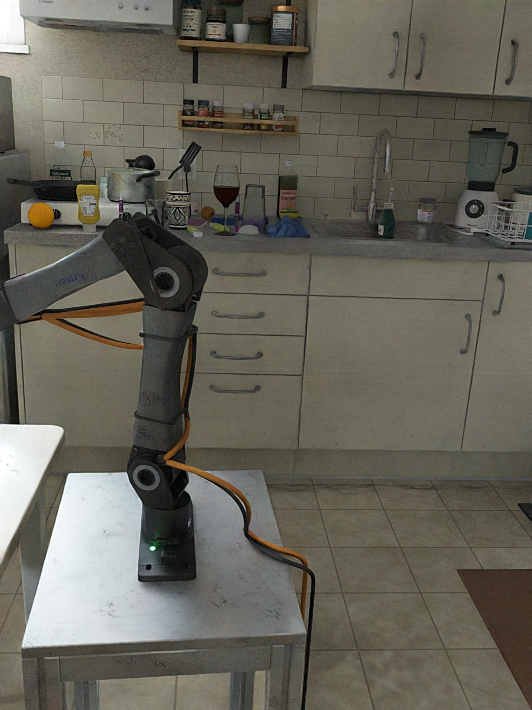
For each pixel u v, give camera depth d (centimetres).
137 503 107.8
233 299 236.3
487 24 238.9
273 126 270.3
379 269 236.4
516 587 207.4
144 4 231.8
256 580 91.1
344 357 245.4
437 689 168.9
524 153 284.5
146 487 92.5
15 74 263.4
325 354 244.6
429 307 241.8
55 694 80.3
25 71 263.3
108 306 94.3
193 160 276.2
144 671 81.2
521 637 186.9
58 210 230.2
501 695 168.1
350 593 202.0
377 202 286.7
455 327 244.7
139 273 83.8
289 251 228.4
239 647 82.0
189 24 243.0
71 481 113.2
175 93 268.6
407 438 256.9
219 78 268.6
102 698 161.5
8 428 123.9
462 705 164.6
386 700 164.9
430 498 256.3
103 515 104.1
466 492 261.9
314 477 266.5
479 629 190.0
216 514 105.9
